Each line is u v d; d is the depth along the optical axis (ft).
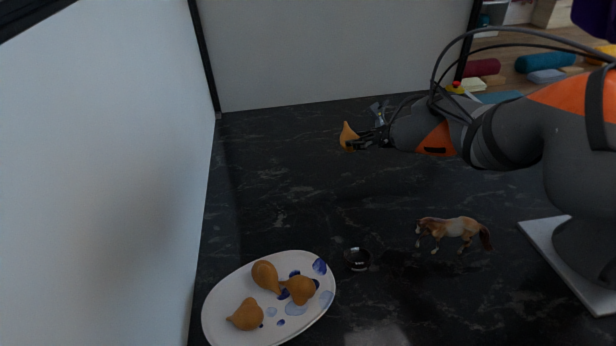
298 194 3.886
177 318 2.472
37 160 1.229
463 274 2.965
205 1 4.459
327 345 2.549
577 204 1.562
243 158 4.495
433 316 2.683
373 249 3.224
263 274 2.786
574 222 2.951
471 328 2.595
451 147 2.650
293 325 2.658
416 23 5.053
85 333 1.377
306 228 3.474
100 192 1.633
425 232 3.085
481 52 14.672
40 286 1.164
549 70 12.323
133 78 2.228
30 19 1.146
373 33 5.055
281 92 5.448
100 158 1.674
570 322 2.592
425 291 2.856
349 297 2.848
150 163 2.335
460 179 3.948
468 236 2.933
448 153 2.699
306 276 2.856
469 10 5.044
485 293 2.814
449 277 2.948
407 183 3.940
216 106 5.356
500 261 3.049
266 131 5.001
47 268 1.209
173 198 2.740
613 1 6.826
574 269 2.867
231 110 5.522
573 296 2.755
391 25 5.018
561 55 12.493
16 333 1.039
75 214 1.413
